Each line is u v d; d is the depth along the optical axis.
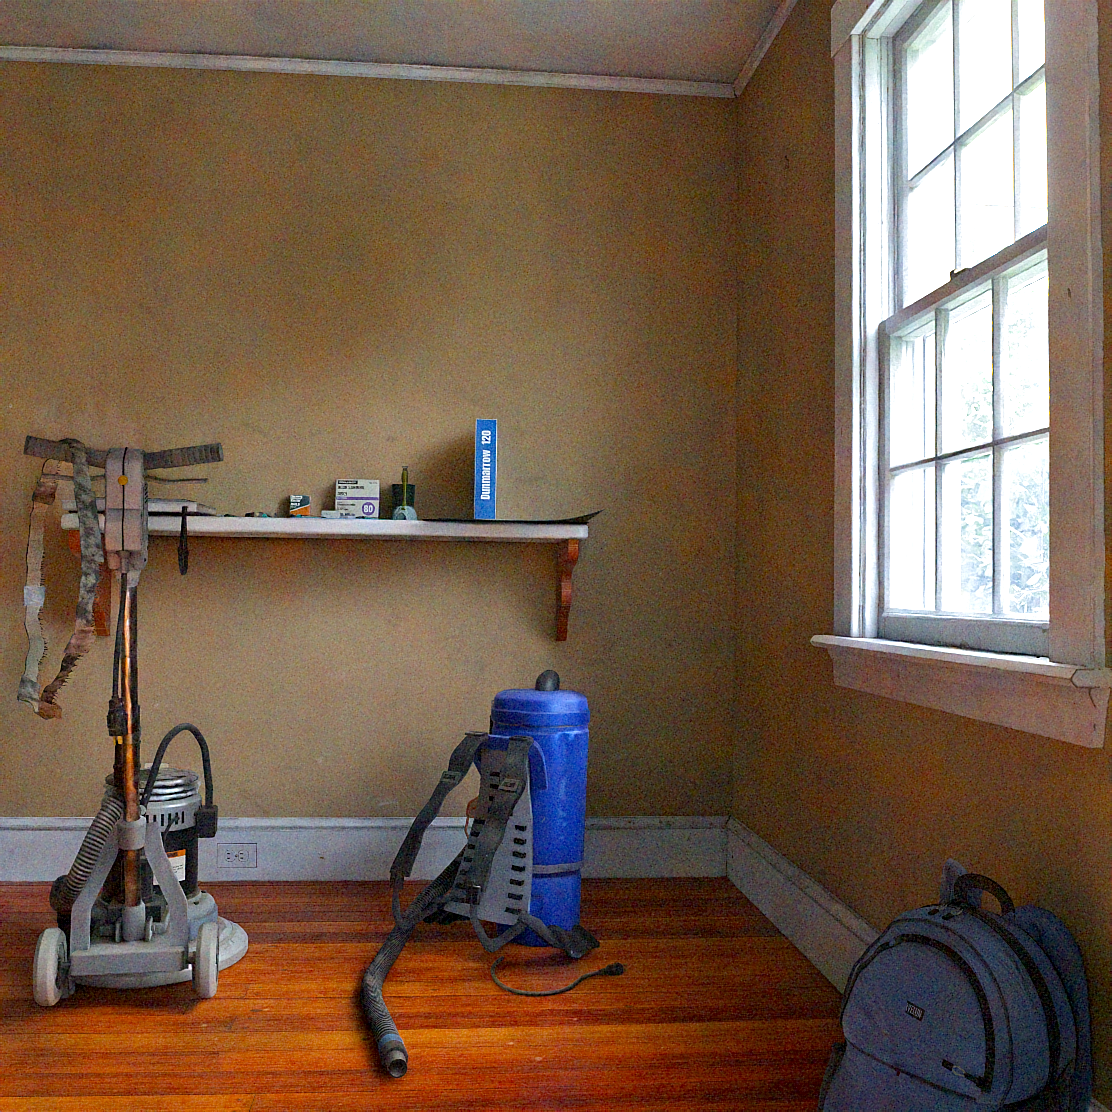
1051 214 1.628
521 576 3.393
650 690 3.419
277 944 2.692
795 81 2.923
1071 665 1.547
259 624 3.312
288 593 3.324
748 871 3.164
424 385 3.383
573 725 2.728
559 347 3.427
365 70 3.383
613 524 3.425
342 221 3.376
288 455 3.337
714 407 3.468
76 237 3.297
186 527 2.977
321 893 3.150
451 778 2.611
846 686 2.447
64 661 1.877
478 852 2.441
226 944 2.527
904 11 2.349
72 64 3.312
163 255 3.320
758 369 3.237
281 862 3.274
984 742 1.848
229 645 3.302
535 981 2.469
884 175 2.449
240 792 3.291
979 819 1.859
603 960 2.617
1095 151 1.536
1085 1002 1.471
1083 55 1.545
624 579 3.423
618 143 3.467
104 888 2.512
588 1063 2.041
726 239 3.490
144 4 3.060
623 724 3.408
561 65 3.408
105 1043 2.083
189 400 3.314
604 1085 1.949
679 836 3.391
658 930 2.856
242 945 2.566
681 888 3.264
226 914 2.929
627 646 3.417
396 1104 1.863
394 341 3.379
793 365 2.911
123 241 3.310
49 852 3.211
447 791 2.584
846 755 2.480
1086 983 1.476
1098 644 1.512
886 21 2.367
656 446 3.446
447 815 3.347
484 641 3.375
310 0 3.037
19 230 3.282
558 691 2.813
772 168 3.124
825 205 2.679
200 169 3.339
